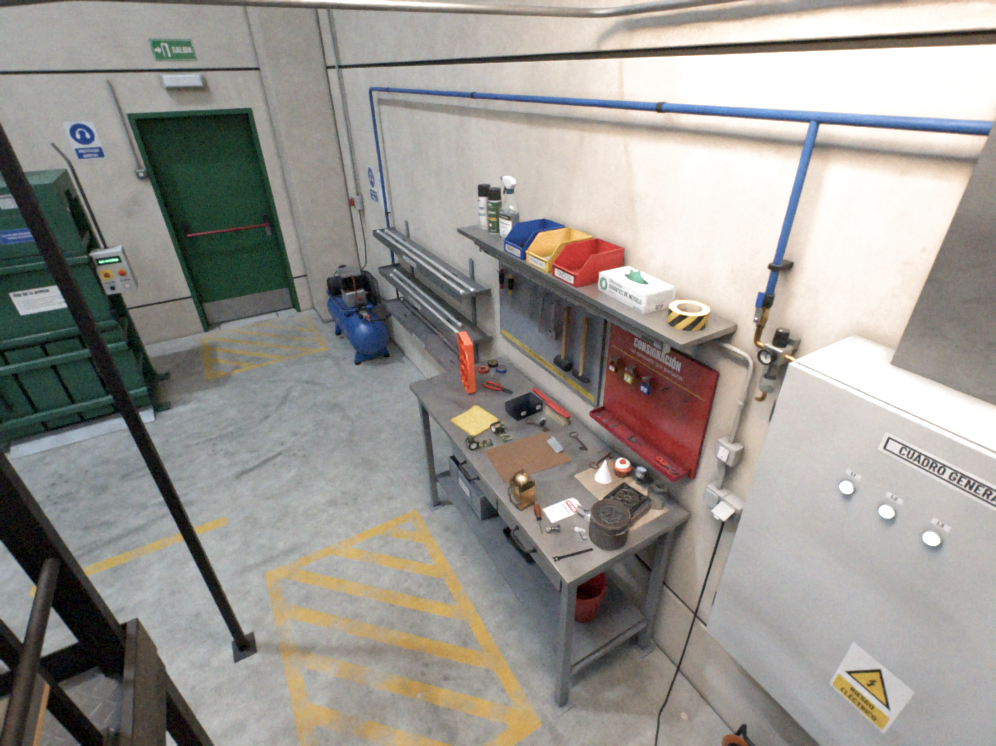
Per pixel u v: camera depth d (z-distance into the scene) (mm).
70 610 1076
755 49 1267
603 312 1738
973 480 881
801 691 1353
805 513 1192
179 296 5111
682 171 1542
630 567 2412
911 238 1083
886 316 1165
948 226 1023
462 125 2655
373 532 3011
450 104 2707
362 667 2330
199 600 2641
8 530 948
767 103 1267
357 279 4652
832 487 1115
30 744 839
